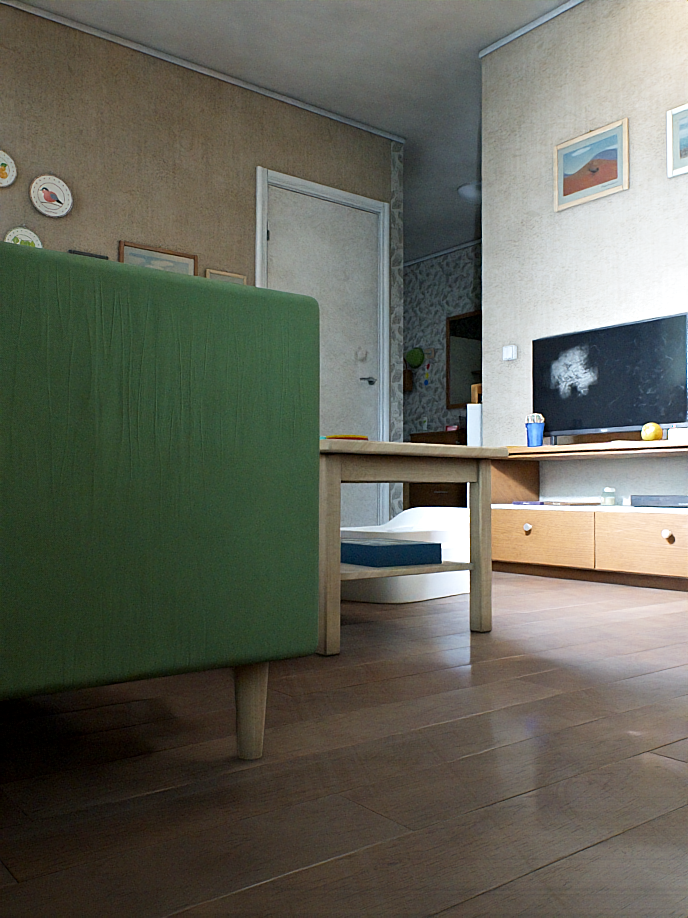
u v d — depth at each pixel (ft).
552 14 12.386
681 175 10.707
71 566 2.827
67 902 2.255
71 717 4.080
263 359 3.335
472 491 6.656
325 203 15.672
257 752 3.467
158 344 3.053
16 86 12.185
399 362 16.712
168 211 13.644
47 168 12.432
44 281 2.804
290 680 4.890
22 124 12.223
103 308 2.928
